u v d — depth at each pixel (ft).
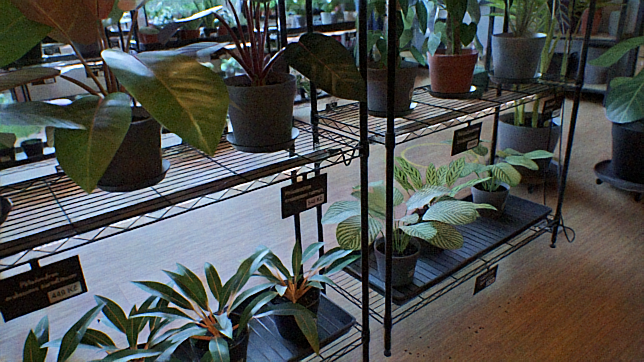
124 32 12.995
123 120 2.386
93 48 9.193
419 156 9.528
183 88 2.395
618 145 7.350
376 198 4.703
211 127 2.251
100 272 6.124
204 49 3.045
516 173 5.332
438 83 4.721
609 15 12.825
